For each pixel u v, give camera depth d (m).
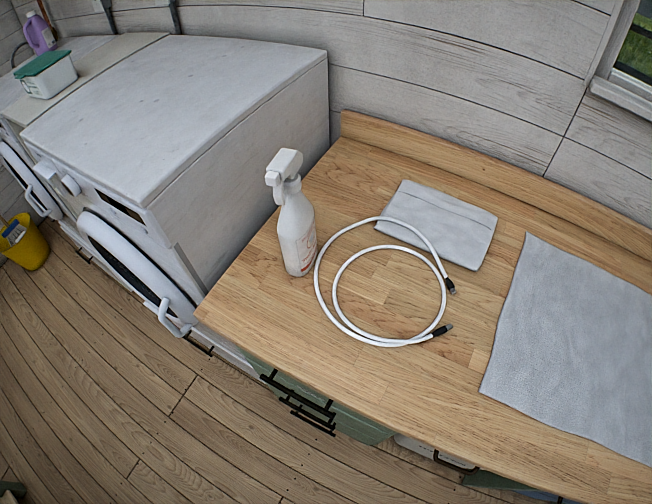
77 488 1.057
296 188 0.501
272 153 0.717
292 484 1.155
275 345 0.574
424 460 1.199
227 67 0.689
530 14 0.475
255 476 1.170
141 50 0.832
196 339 1.469
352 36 0.696
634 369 0.502
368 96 0.806
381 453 1.225
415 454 1.216
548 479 0.415
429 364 0.548
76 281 1.710
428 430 0.483
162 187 0.474
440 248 0.669
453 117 0.733
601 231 0.693
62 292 1.664
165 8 0.848
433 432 0.480
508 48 0.548
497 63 0.583
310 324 0.597
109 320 1.570
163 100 0.614
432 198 0.755
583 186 0.667
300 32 0.746
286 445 1.249
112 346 1.485
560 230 0.717
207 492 1.119
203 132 0.532
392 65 0.708
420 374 0.539
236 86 0.627
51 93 0.696
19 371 1.357
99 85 0.707
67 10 1.033
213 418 1.309
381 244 0.699
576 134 0.594
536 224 0.728
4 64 1.315
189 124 0.550
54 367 1.396
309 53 0.717
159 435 1.248
